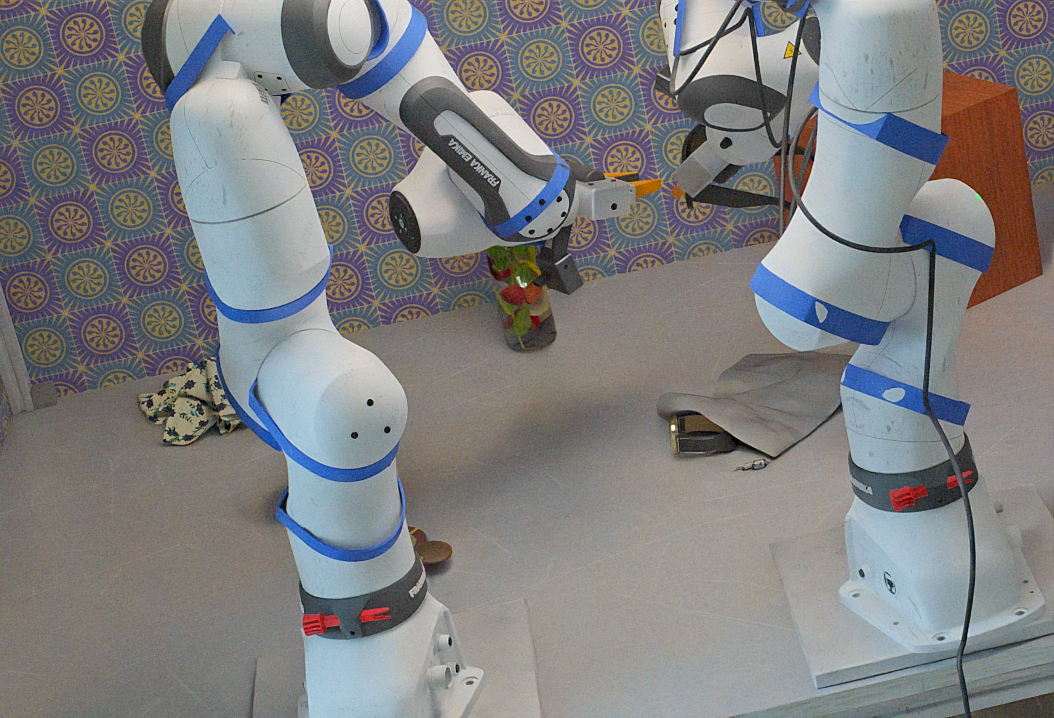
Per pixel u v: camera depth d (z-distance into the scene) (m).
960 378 2.985
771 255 2.338
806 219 2.325
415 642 2.391
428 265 3.425
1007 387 2.941
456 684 2.460
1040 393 2.912
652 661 2.496
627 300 3.383
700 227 3.471
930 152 2.295
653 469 2.895
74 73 3.248
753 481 2.825
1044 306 3.138
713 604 2.582
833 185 2.302
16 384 3.362
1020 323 3.103
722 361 3.145
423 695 2.378
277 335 2.329
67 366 3.389
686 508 2.791
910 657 2.401
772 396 2.988
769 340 3.181
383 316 3.440
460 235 2.645
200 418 3.229
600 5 3.336
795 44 2.424
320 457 2.266
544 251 2.775
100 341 3.384
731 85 2.591
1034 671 2.427
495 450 3.013
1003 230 3.174
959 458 2.445
